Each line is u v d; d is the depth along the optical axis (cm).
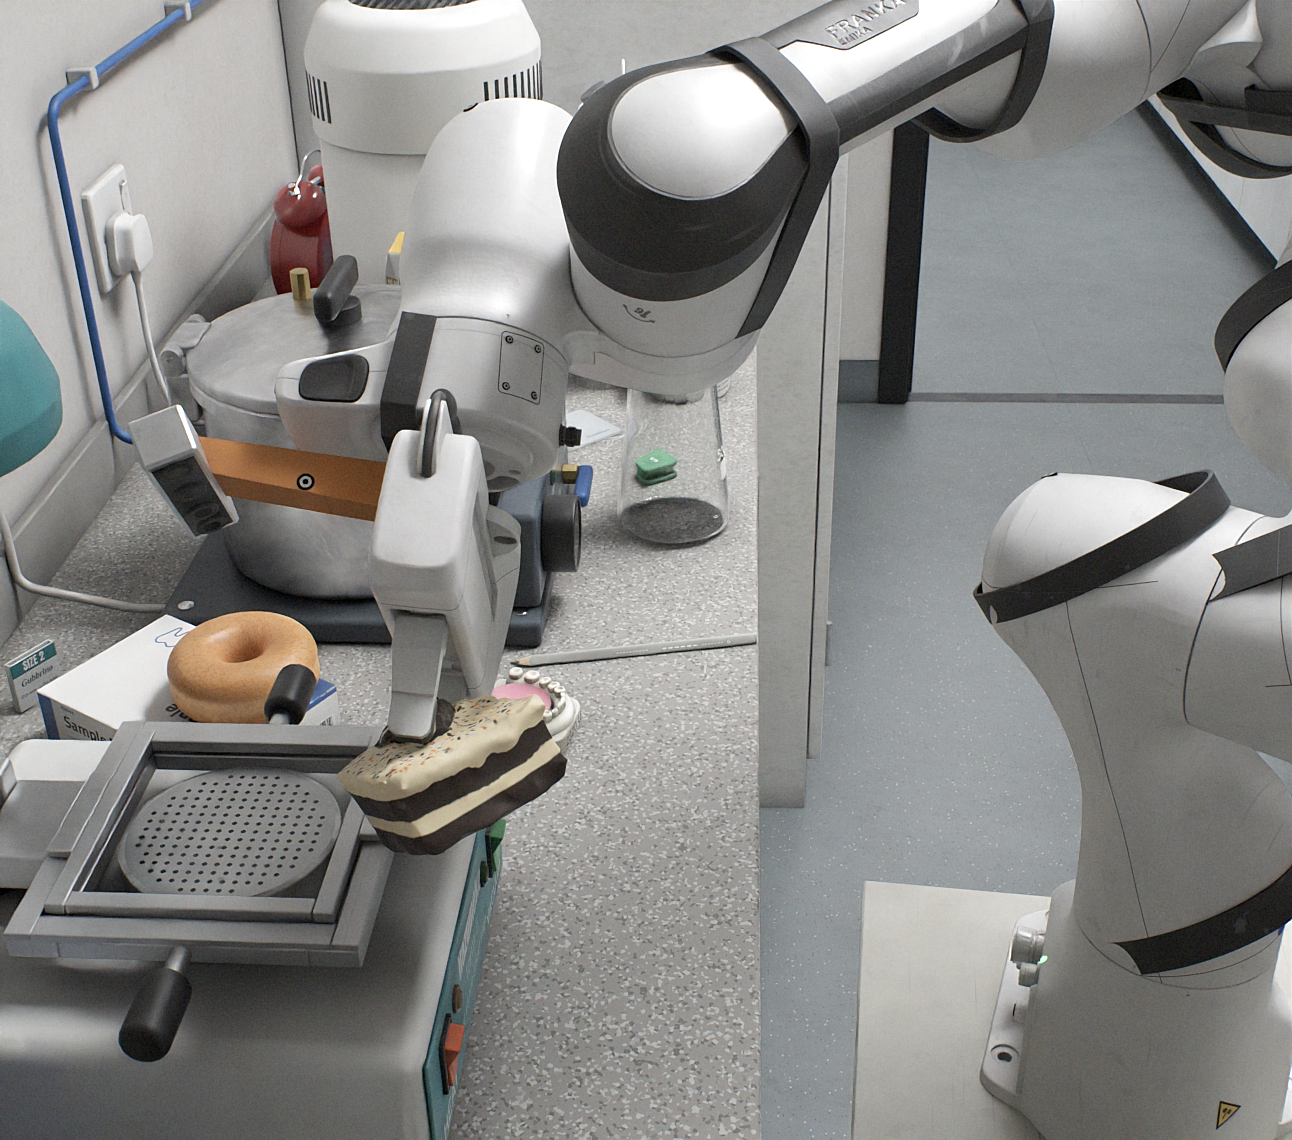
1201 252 439.2
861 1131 95.6
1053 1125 94.1
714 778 101.9
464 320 73.9
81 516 130.4
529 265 75.9
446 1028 74.1
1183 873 82.4
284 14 188.1
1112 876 85.6
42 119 125.2
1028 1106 95.8
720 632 116.4
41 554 123.1
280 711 87.0
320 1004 72.7
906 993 105.0
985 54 73.3
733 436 143.9
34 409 80.2
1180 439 342.2
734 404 149.6
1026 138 80.8
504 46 139.6
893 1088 98.3
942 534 309.8
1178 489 85.4
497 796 67.8
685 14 185.0
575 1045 83.2
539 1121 79.1
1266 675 74.8
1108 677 80.4
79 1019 72.3
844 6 72.7
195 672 99.4
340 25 138.3
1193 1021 86.9
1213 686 76.6
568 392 152.8
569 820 98.7
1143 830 82.7
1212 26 82.9
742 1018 84.5
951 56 72.4
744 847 96.2
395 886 79.4
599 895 92.9
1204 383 366.2
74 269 131.6
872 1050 100.9
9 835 78.1
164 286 152.1
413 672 67.9
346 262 117.4
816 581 221.0
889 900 112.6
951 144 532.2
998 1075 97.7
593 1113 79.4
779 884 226.1
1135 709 80.6
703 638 114.5
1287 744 75.9
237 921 73.2
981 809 239.0
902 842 233.1
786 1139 188.4
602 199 67.9
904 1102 97.4
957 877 226.4
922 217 345.4
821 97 69.9
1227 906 82.9
